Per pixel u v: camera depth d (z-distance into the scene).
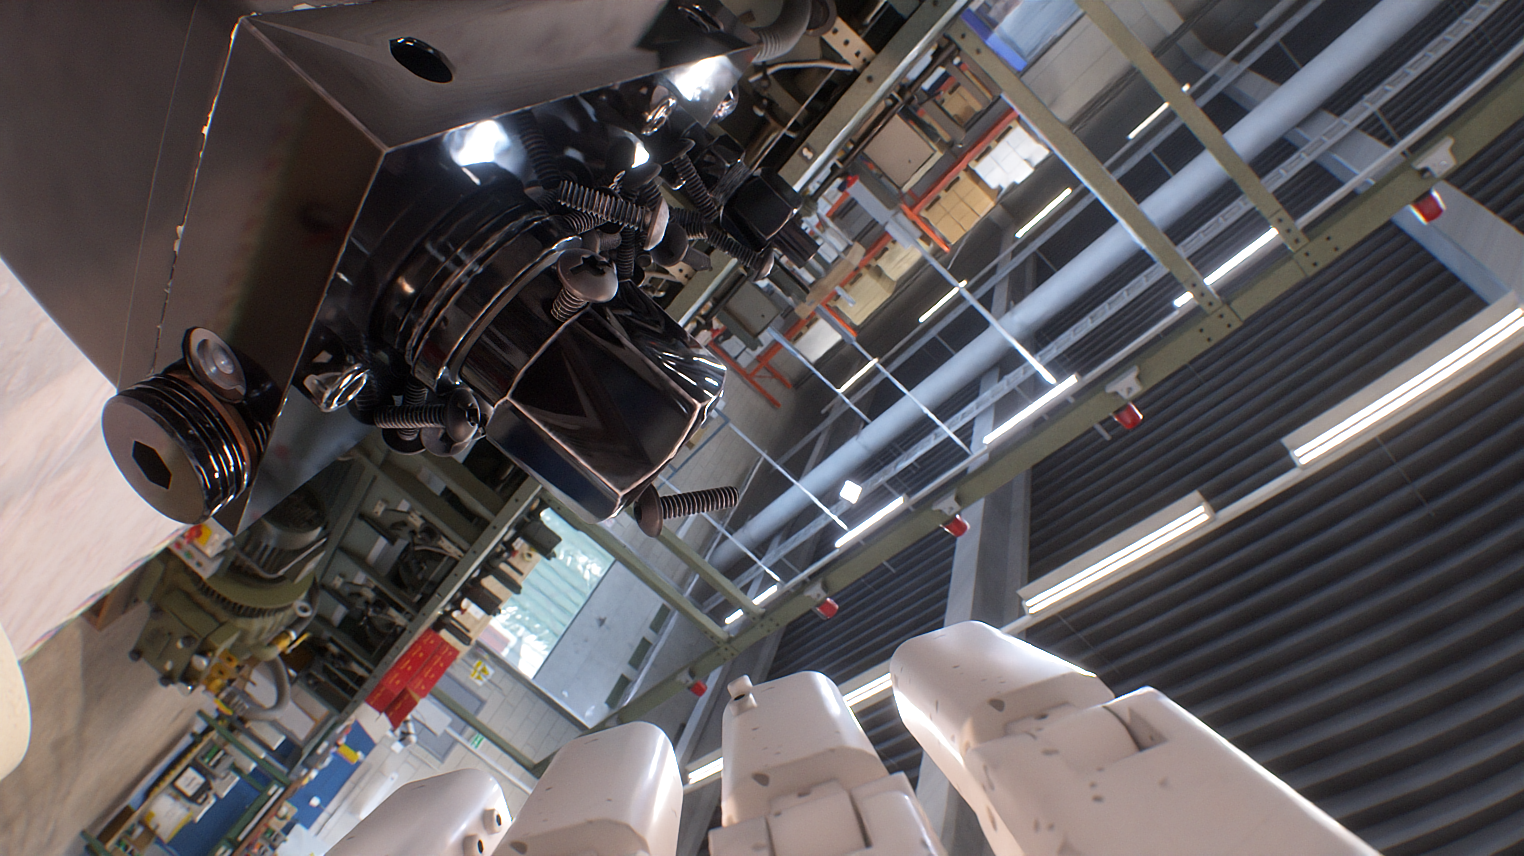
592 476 0.132
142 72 0.088
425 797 0.075
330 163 0.084
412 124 0.087
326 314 0.099
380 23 0.094
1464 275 5.129
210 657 2.062
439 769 9.486
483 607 3.736
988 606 7.009
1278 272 1.796
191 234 0.097
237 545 2.055
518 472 3.778
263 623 2.241
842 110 1.510
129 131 0.094
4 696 0.224
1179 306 7.010
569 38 0.127
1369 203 1.643
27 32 0.091
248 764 6.011
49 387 0.296
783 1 1.067
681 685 3.415
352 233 0.089
